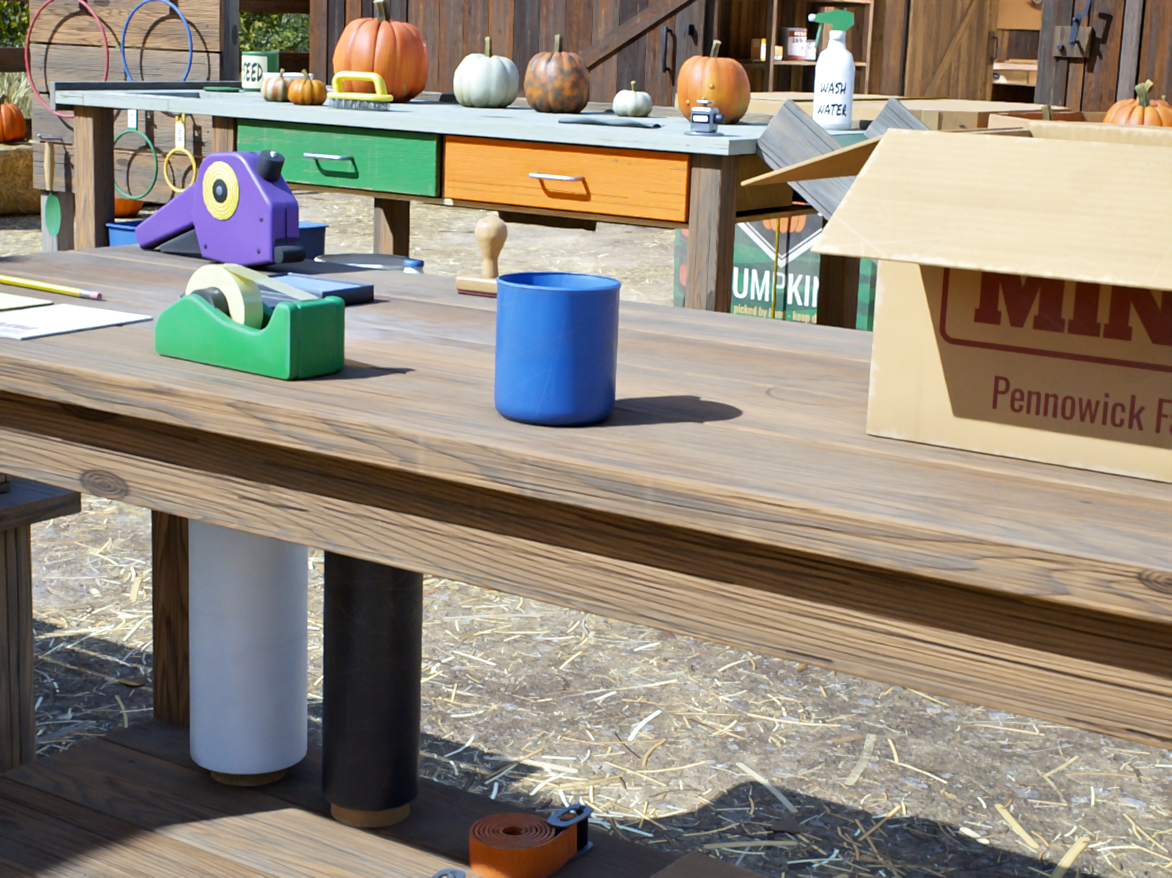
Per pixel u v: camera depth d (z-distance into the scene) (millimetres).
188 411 1329
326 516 1324
